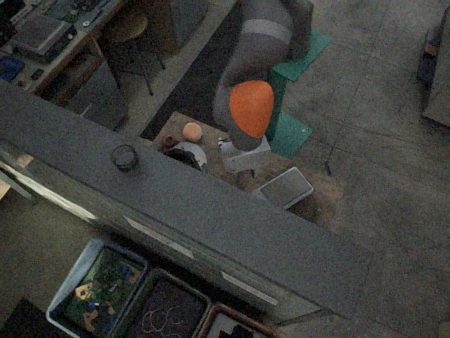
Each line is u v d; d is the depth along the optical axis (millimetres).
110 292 1428
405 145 2170
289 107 2336
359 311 1716
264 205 783
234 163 999
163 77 2494
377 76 2448
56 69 1540
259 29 812
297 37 1399
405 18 2750
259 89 805
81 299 1421
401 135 2207
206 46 2630
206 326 1321
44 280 1829
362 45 2599
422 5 2831
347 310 673
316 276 707
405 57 2536
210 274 1274
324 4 2837
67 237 1942
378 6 2823
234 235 752
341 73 2468
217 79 2470
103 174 833
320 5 2831
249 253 732
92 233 1950
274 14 810
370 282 1782
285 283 702
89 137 885
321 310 819
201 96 2400
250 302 1392
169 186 812
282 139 2199
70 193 1281
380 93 2374
